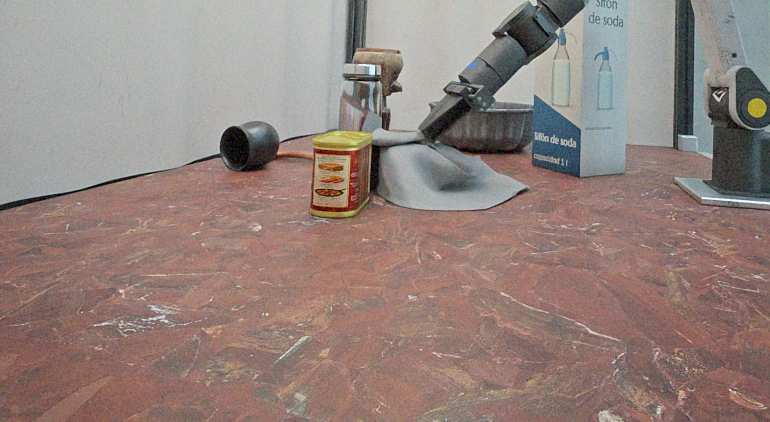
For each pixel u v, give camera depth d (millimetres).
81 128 624
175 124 772
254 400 242
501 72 703
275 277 384
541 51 726
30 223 490
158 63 747
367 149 603
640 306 360
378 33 1460
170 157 764
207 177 716
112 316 317
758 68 1731
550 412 242
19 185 569
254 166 784
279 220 529
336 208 543
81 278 371
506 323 327
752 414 248
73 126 616
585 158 834
